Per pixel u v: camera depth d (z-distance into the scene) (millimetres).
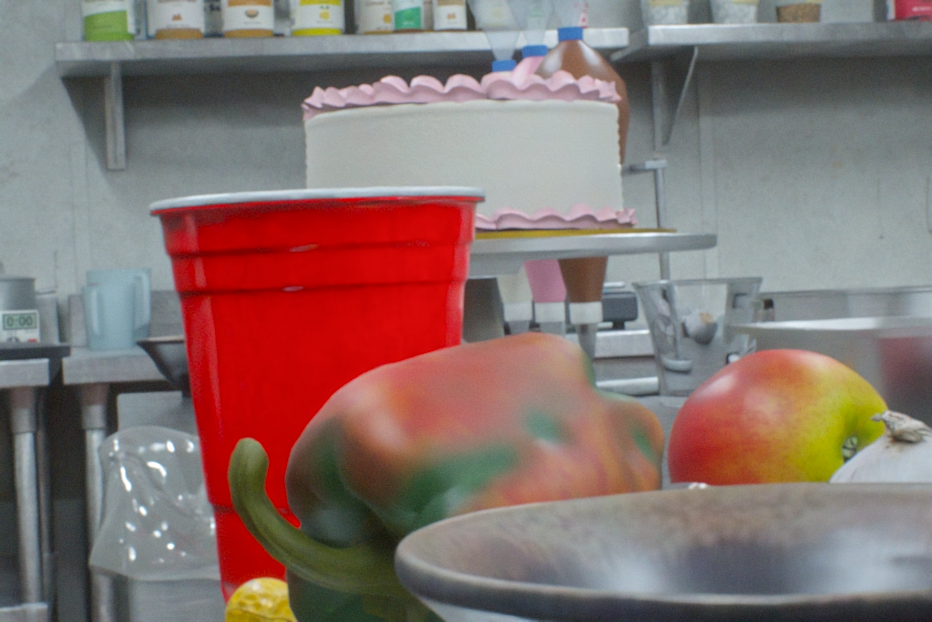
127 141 3873
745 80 4075
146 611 609
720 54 3945
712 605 251
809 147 4097
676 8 3921
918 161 4136
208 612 602
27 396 3148
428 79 1151
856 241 4113
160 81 3883
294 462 442
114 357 3149
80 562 3861
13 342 3198
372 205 555
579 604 260
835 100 4106
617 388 1548
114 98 3689
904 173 4131
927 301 1724
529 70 1692
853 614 247
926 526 354
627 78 4035
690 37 3744
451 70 3976
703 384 641
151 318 3848
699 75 4056
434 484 421
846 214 4110
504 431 432
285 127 3923
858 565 355
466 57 3806
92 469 3174
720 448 619
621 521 360
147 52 3600
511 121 1147
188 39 3613
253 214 554
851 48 3933
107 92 3862
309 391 559
